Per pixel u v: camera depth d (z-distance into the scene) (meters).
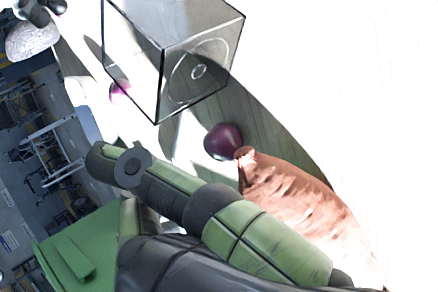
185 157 0.444
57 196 6.598
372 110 0.218
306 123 0.268
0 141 5.787
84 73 0.584
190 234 0.115
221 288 0.090
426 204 0.215
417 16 0.166
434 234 0.218
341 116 0.240
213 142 0.317
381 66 0.199
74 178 6.355
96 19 0.454
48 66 4.231
